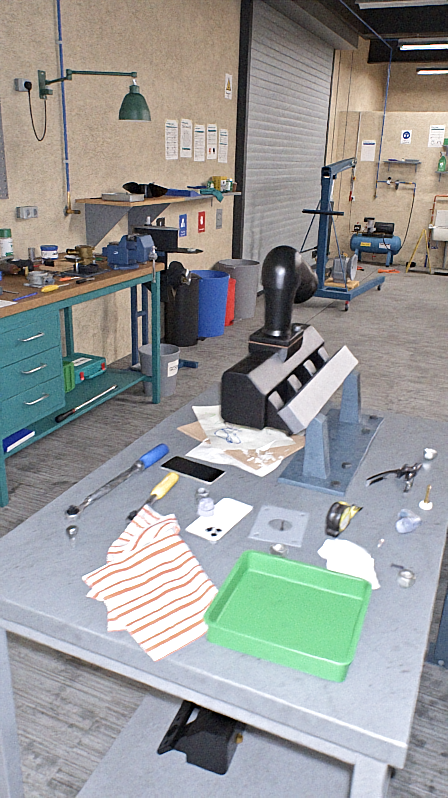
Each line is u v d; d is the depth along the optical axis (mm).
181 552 1103
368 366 4939
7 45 3325
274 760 1477
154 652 896
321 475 1376
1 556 1096
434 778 1654
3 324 2634
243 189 6357
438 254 9609
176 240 4267
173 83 4938
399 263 9880
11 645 2046
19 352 2755
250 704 850
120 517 1226
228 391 1345
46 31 3570
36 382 2897
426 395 4369
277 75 6700
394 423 1711
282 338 1464
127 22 4254
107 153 4300
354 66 9844
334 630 946
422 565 1113
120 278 3355
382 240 9529
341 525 1175
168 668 892
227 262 6378
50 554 1106
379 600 1020
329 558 1114
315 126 8238
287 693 837
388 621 975
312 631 943
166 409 3972
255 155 6517
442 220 9424
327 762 1477
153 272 3520
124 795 1384
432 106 11913
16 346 2731
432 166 9258
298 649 858
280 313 1466
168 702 1623
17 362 2755
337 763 1475
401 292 7770
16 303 2664
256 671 871
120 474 1340
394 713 813
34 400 2906
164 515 1238
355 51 9747
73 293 3000
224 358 5008
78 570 1067
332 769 1460
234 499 1305
